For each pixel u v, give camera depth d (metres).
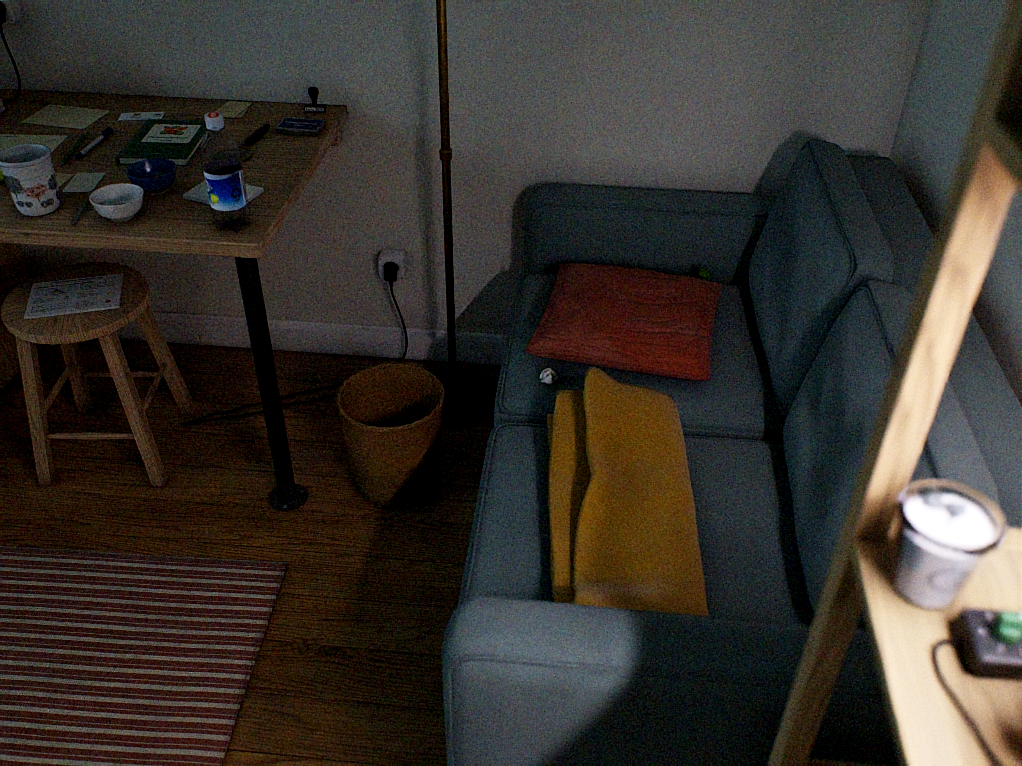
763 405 1.943
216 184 1.767
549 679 1.259
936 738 0.768
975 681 0.811
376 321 2.732
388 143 2.399
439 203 2.486
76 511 2.281
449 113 2.336
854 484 1.399
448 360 2.558
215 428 2.528
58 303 2.164
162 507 2.294
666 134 2.312
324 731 1.825
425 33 2.224
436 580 2.123
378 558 2.173
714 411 1.925
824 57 2.165
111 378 2.695
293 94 2.347
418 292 2.658
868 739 1.258
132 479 2.370
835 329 1.627
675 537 1.563
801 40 2.148
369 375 2.303
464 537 2.227
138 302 2.182
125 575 2.117
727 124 2.282
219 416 2.567
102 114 2.280
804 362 1.808
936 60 2.011
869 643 1.269
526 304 2.238
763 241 2.148
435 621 2.034
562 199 2.300
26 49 2.347
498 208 2.477
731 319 2.176
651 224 2.289
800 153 2.083
